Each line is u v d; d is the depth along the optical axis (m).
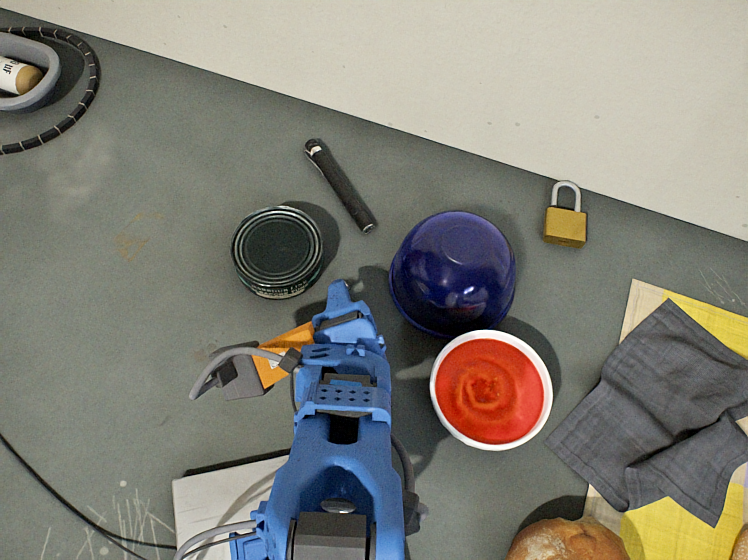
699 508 0.500
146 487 0.502
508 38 0.533
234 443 0.521
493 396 0.509
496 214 0.634
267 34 0.635
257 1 0.602
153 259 0.599
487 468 0.517
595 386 0.552
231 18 0.634
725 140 0.538
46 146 0.658
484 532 0.494
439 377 0.519
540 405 0.510
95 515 0.491
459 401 0.506
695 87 0.505
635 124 0.560
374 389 0.369
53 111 0.680
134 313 0.572
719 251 0.621
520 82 0.569
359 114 0.688
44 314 0.569
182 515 0.478
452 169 0.658
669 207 0.633
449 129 0.656
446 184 0.649
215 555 0.465
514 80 0.569
